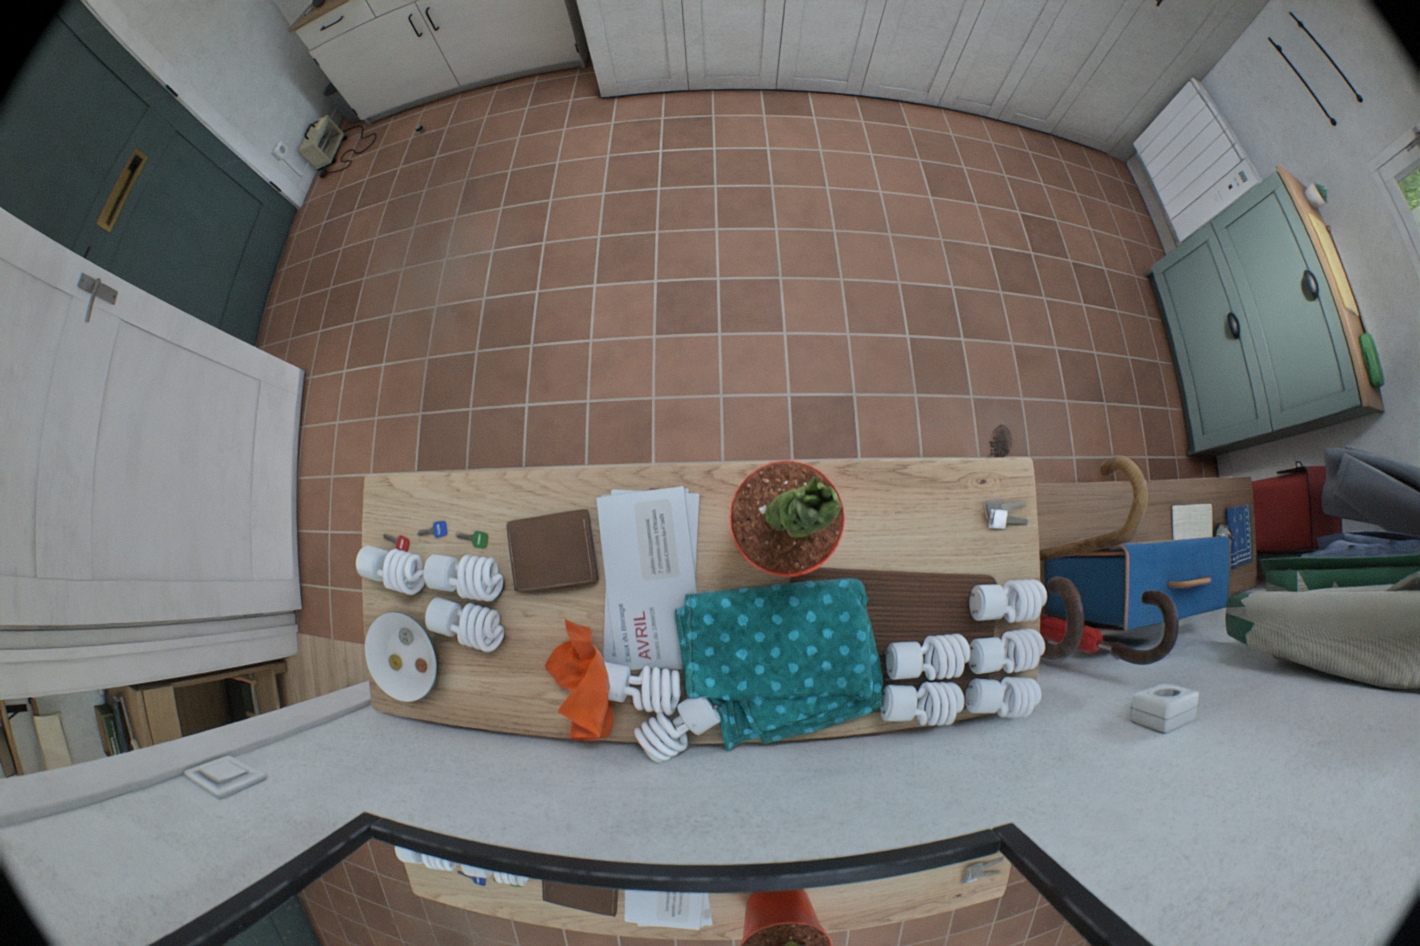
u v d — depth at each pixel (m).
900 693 0.541
